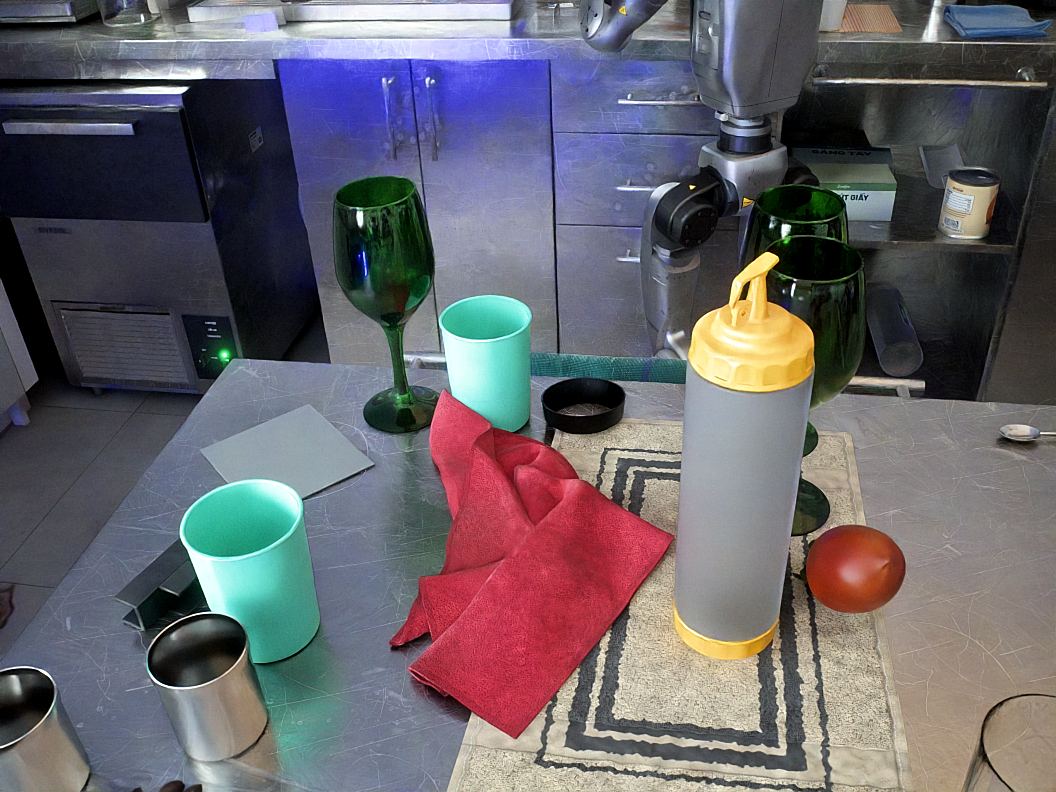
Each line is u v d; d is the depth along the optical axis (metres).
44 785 0.536
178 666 0.588
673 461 0.787
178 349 2.357
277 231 2.481
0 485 2.237
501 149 2.004
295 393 0.900
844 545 0.605
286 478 0.793
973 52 1.711
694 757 0.560
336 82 1.982
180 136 2.014
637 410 0.855
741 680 0.604
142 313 2.388
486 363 0.785
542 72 1.901
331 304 2.287
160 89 2.012
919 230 2.022
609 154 1.971
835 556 0.606
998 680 0.600
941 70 1.775
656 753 0.564
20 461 2.311
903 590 0.666
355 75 1.967
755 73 1.553
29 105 2.058
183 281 2.242
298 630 0.634
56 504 2.172
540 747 0.571
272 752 0.580
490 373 0.791
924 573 0.678
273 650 0.630
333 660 0.636
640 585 0.671
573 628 0.636
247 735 0.577
